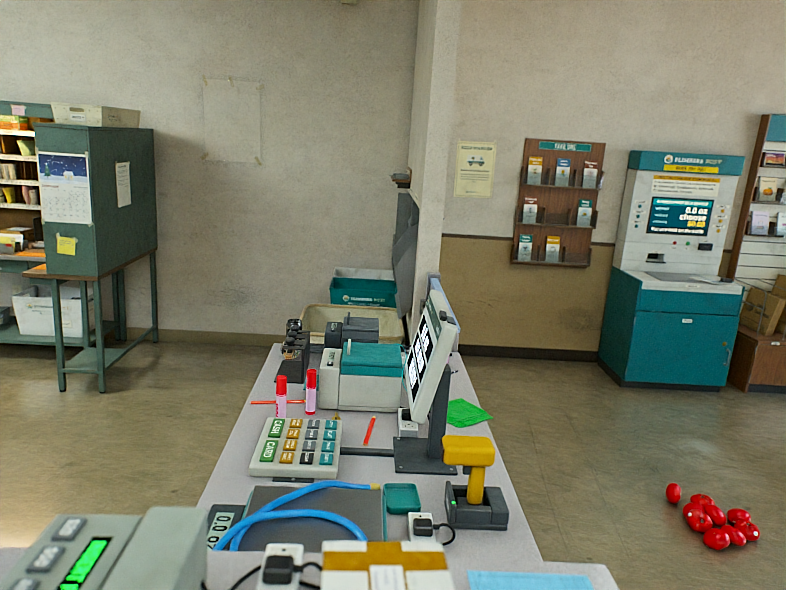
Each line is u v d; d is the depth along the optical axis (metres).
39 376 4.142
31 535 2.596
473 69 4.506
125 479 3.026
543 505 3.037
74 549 0.760
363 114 4.560
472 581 0.897
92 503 2.827
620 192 4.772
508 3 4.402
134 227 4.259
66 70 4.421
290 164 4.635
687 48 4.522
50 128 3.501
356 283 4.439
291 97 4.513
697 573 2.636
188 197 4.673
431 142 3.169
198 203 4.687
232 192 4.674
